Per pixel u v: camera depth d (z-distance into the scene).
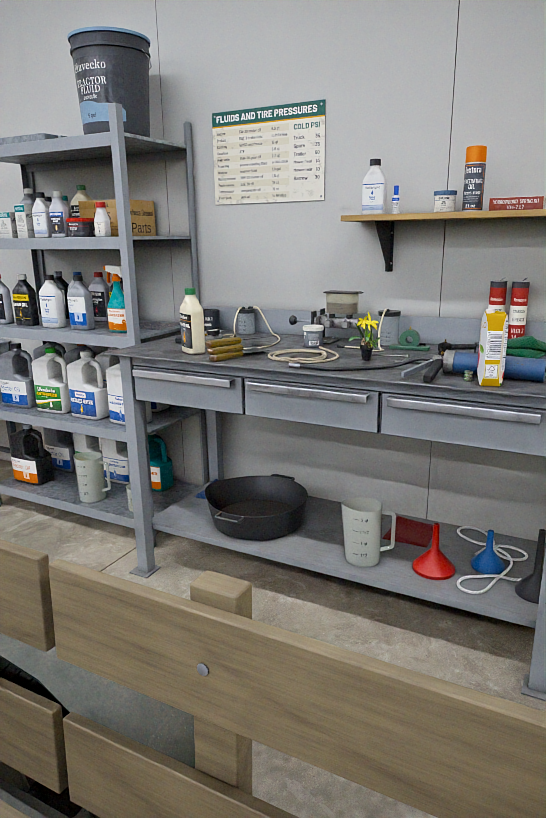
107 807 0.821
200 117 2.470
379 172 2.072
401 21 2.032
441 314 2.223
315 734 0.623
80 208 2.587
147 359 2.130
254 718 0.659
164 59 2.478
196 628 0.671
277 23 2.226
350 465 2.564
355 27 2.105
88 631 0.760
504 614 1.799
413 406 1.677
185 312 2.065
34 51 2.773
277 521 2.223
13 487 2.969
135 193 2.716
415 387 1.699
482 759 0.540
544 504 2.227
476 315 2.166
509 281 2.085
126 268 2.271
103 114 2.262
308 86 2.233
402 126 2.117
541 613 1.688
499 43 1.918
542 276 2.033
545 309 2.055
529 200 1.857
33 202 2.820
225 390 2.003
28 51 2.789
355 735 0.600
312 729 0.624
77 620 0.765
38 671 0.913
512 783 0.531
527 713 0.519
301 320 2.346
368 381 1.761
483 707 0.528
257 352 2.121
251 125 2.372
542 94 1.900
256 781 1.483
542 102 1.905
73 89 2.727
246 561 2.493
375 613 2.138
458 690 0.546
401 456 2.444
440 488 2.401
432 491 2.420
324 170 2.283
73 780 0.845
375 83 2.122
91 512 2.730
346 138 2.218
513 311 2.012
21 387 2.840
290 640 0.616
